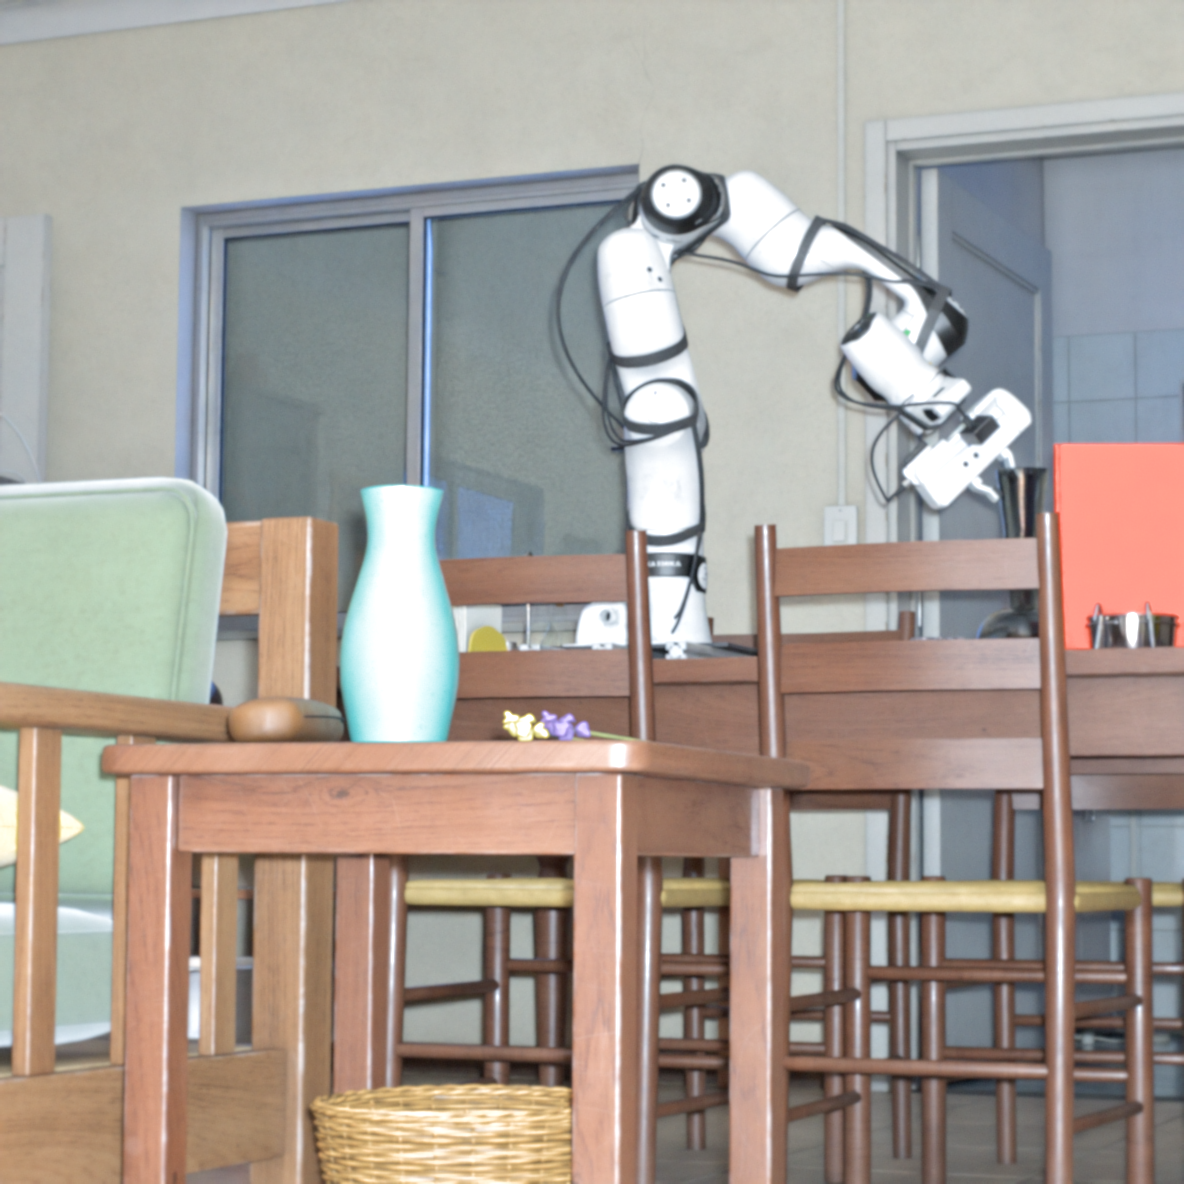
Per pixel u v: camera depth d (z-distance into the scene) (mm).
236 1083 2584
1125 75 6082
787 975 3576
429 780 2091
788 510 6287
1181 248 8440
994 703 3728
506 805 2068
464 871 6509
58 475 7026
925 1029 4262
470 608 4384
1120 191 8527
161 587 2673
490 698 4006
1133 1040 3776
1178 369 8412
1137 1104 3743
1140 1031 3774
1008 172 8223
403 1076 6437
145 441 6939
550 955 4677
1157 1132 5168
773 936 2359
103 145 7063
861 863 6152
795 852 6211
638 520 4188
